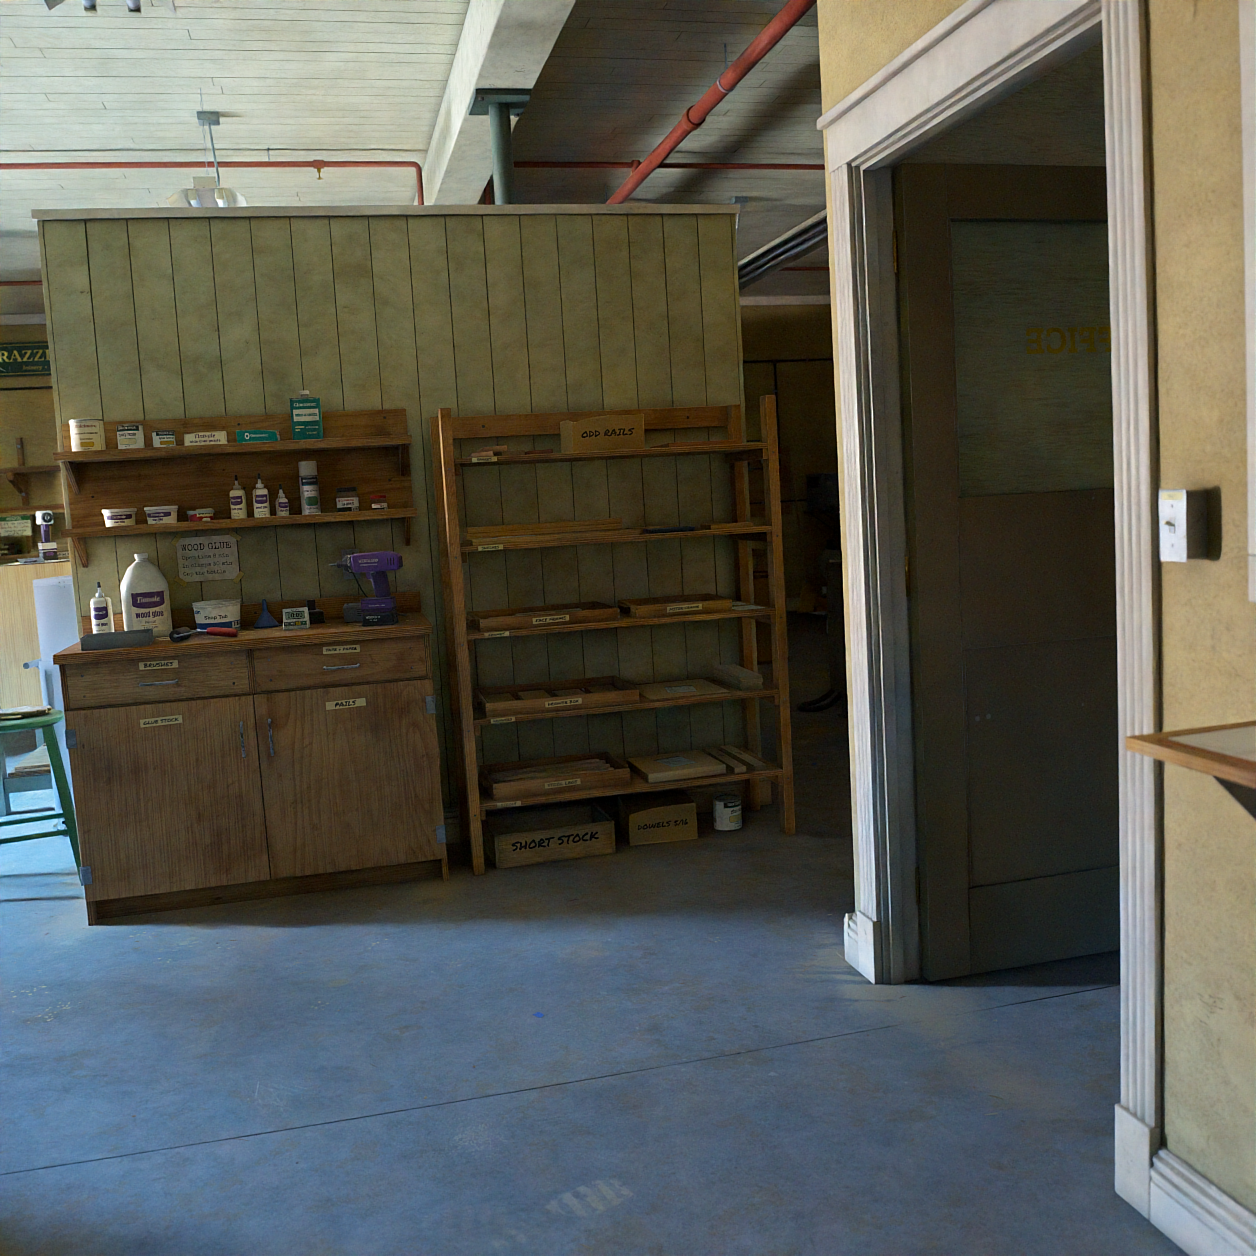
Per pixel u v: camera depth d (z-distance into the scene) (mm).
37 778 5590
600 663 4814
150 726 3931
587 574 4769
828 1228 2118
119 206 7259
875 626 3048
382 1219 2222
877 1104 2537
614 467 4756
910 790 3113
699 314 4784
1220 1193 1916
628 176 7330
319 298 4433
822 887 3939
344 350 4471
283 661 4034
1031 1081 2591
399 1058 2882
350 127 6052
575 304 4663
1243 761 1459
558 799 4325
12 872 4627
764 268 7823
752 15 4910
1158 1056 2051
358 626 4182
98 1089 2796
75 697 3885
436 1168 2388
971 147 3072
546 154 6755
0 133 5756
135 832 3949
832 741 6159
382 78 5387
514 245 4587
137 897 4044
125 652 3882
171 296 4309
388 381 4519
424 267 4514
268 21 4666
